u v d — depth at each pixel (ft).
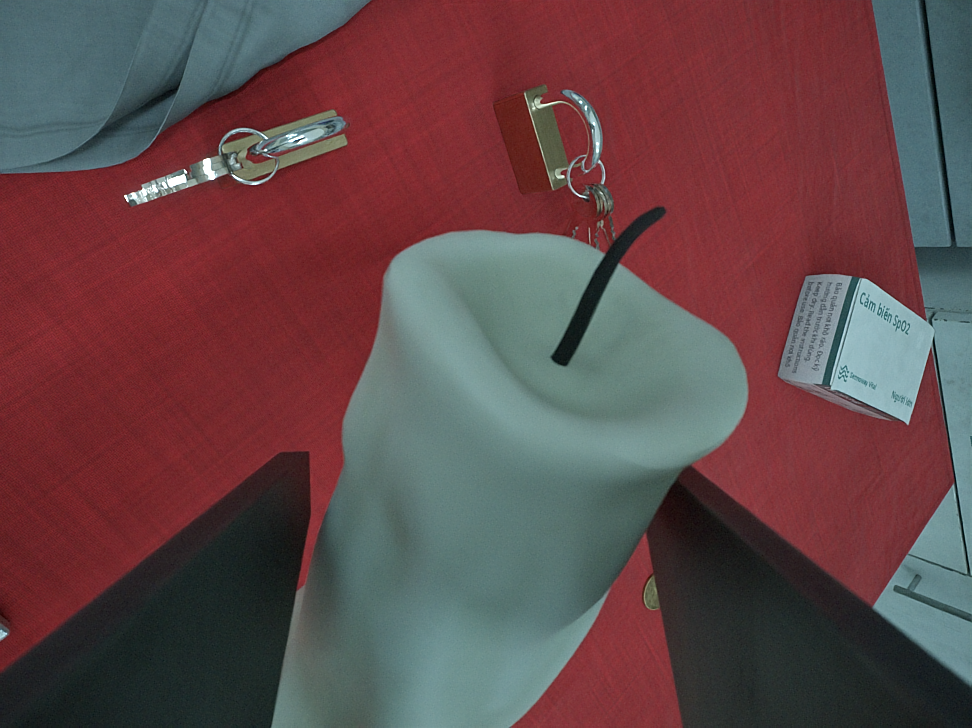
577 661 1.442
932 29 2.176
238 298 0.928
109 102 0.796
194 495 0.934
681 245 1.432
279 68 0.914
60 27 0.765
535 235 0.302
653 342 0.276
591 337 0.288
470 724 0.321
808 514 1.908
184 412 0.910
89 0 0.777
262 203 0.928
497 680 0.293
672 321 0.281
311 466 1.027
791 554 0.198
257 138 0.824
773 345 1.683
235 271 0.921
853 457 2.010
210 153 0.854
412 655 0.274
